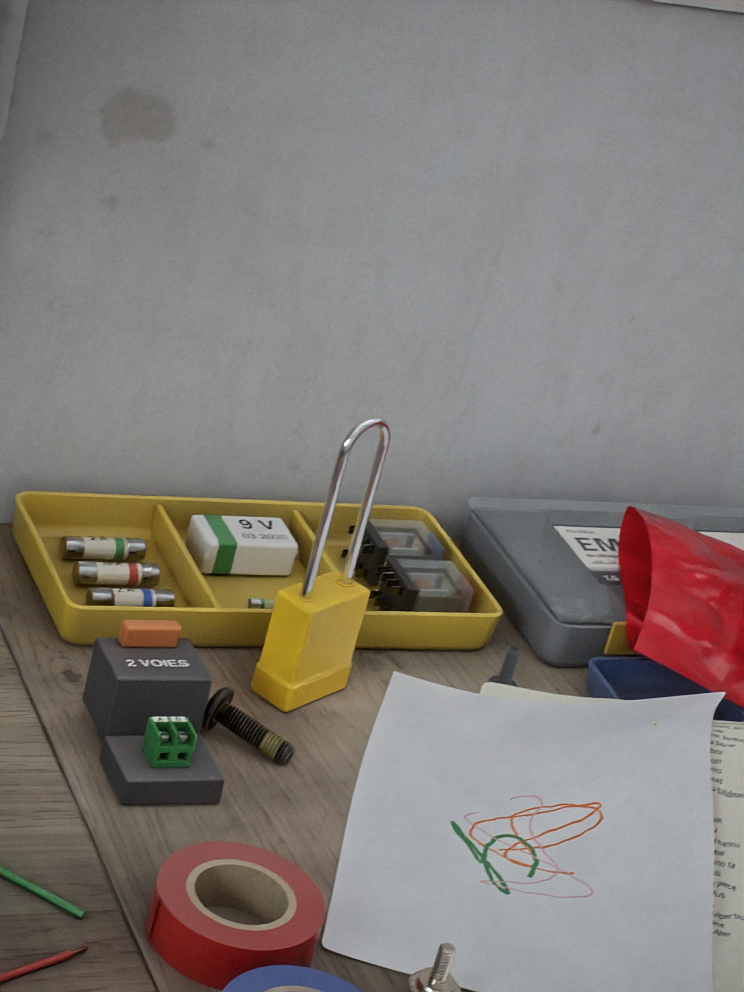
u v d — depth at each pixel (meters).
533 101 1.120
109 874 0.912
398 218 1.125
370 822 0.981
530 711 1.077
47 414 1.109
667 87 1.143
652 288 1.197
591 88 1.128
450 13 1.083
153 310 1.102
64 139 1.046
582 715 1.064
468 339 1.172
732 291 1.215
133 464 1.139
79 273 1.080
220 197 1.086
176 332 1.112
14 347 1.087
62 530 1.122
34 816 0.930
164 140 1.063
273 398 1.149
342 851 0.958
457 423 1.195
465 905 0.945
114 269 1.085
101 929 0.880
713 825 0.987
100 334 1.099
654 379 1.225
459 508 1.221
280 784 0.990
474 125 1.115
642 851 0.986
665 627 1.107
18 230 1.059
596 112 1.135
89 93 1.040
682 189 1.174
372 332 1.151
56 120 1.040
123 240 1.080
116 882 0.907
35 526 1.117
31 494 1.110
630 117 1.143
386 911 0.931
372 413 1.174
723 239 1.198
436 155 1.116
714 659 1.116
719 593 1.147
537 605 1.135
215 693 1.003
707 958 0.950
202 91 1.058
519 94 1.116
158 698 0.971
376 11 1.069
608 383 1.216
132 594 1.069
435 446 1.197
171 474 1.149
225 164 1.079
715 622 1.130
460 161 1.122
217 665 1.060
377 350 1.157
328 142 1.092
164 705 0.973
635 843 0.988
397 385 1.171
